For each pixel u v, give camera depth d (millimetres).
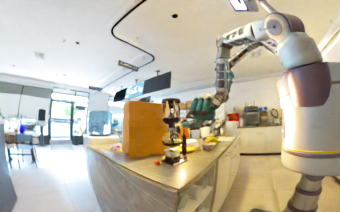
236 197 943
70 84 3888
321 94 156
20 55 1233
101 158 552
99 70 3069
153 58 2147
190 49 2191
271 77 2953
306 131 206
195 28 1553
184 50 2234
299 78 210
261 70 2871
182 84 4497
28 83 2437
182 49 2198
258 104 3202
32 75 2363
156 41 1918
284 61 254
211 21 1353
